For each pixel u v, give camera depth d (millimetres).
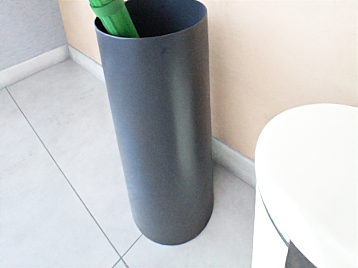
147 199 475
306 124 301
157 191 460
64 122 868
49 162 722
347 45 385
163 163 436
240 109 578
